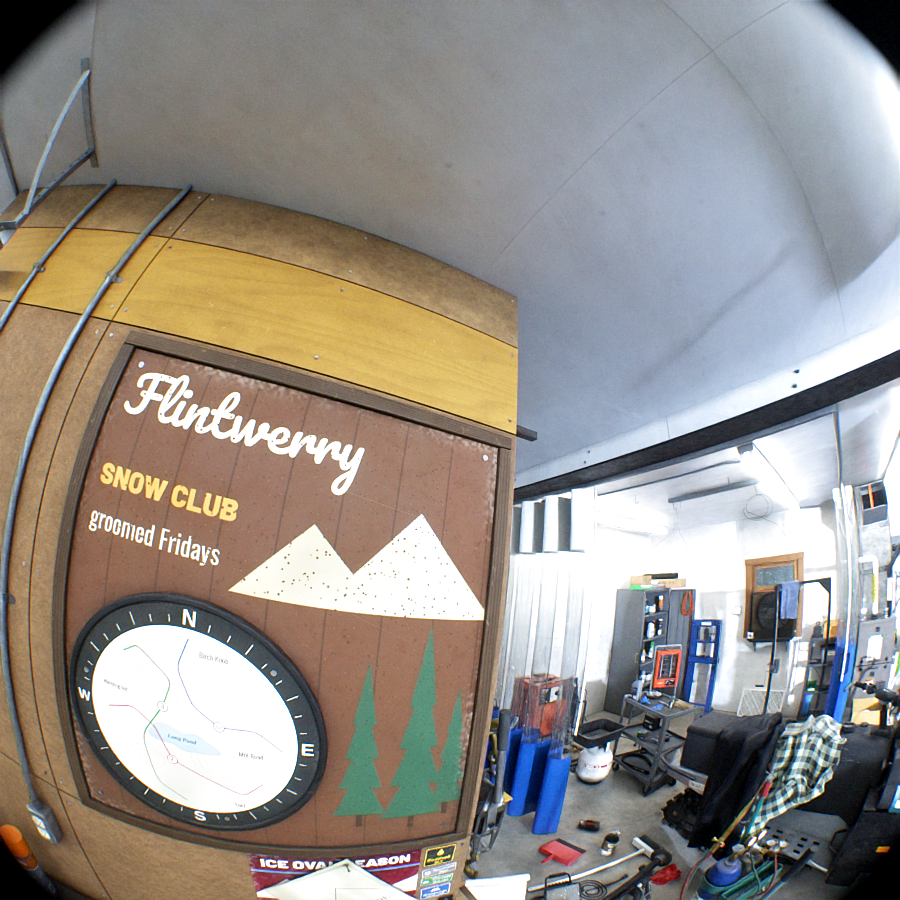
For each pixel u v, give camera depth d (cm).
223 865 20.5
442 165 54.4
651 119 34.2
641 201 53.4
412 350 69.6
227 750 32.1
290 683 41.1
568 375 125.7
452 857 40.6
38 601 23.4
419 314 73.0
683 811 98.7
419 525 59.8
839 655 111.6
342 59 29.4
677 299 77.8
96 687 24.2
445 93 38.0
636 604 380.4
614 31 19.0
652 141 38.8
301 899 22.1
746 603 305.3
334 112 41.0
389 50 28.6
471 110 41.4
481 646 58.5
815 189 27.2
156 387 43.0
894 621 88.1
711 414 118.5
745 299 68.0
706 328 84.6
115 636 29.4
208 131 37.8
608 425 160.3
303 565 49.0
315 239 65.4
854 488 181.4
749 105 20.5
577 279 80.8
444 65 32.1
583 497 202.2
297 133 44.5
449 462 65.8
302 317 59.8
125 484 37.5
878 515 142.9
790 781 50.1
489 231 70.7
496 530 65.5
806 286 52.7
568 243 70.2
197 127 35.7
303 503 51.5
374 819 38.5
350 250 69.0
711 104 25.1
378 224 70.7
